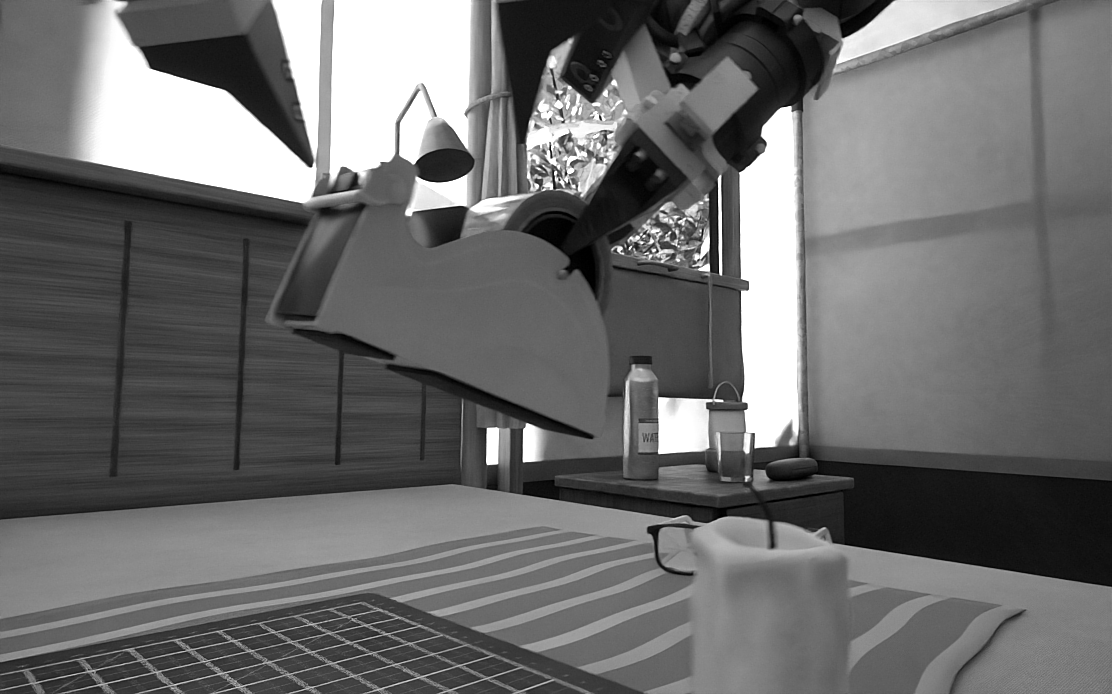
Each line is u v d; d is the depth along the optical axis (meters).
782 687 0.191
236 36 0.243
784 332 2.452
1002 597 0.595
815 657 0.191
